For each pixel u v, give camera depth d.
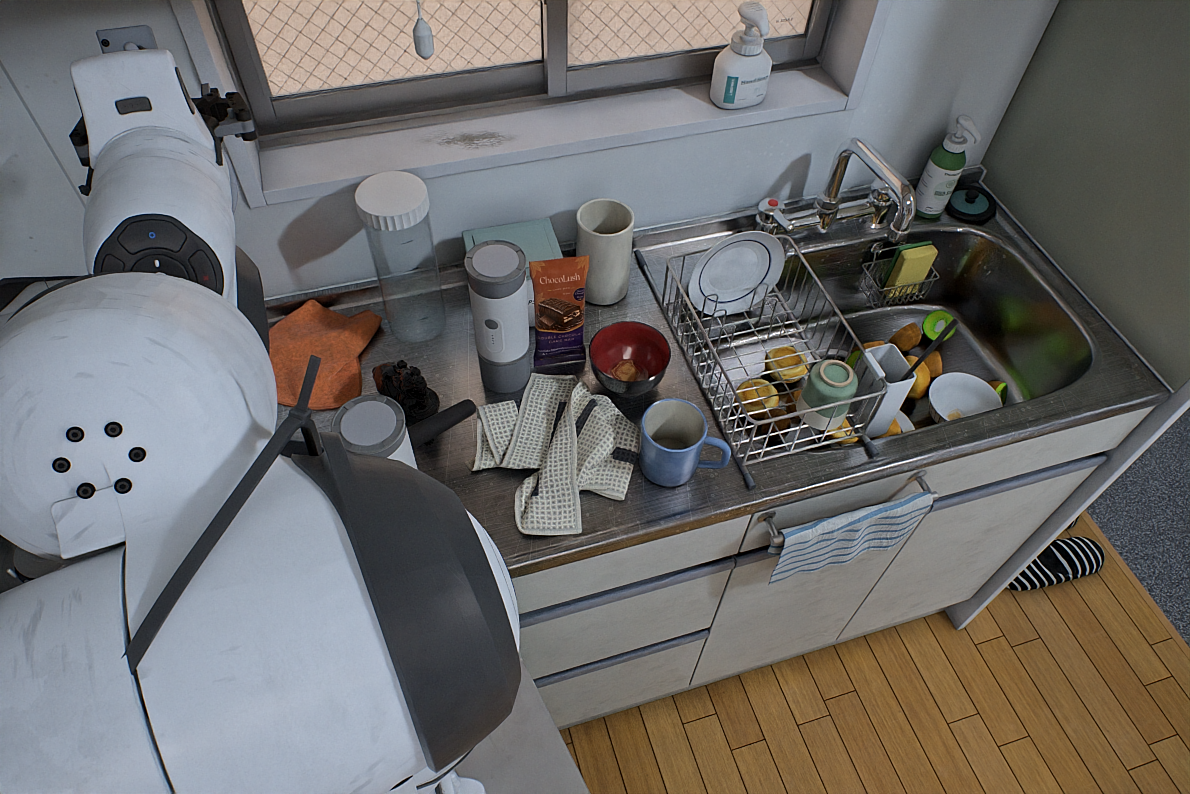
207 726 0.219
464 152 1.118
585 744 1.669
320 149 1.113
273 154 1.103
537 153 1.137
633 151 1.190
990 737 1.702
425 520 0.260
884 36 1.165
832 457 1.094
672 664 1.478
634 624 1.258
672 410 1.049
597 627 1.221
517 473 1.064
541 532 1.004
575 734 1.680
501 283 0.969
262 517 0.255
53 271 1.059
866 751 1.677
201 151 0.568
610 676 1.424
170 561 0.242
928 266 1.362
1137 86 1.122
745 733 1.692
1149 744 1.704
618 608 1.187
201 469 0.270
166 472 0.265
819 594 1.418
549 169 1.170
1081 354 1.255
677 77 1.233
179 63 0.906
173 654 0.223
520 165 1.150
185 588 0.233
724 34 1.199
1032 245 1.354
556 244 1.161
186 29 0.877
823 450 1.102
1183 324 1.135
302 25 1.038
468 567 0.256
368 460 0.283
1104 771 1.668
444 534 0.258
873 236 1.368
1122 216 1.190
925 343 1.466
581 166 1.183
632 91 1.212
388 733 0.242
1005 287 1.390
